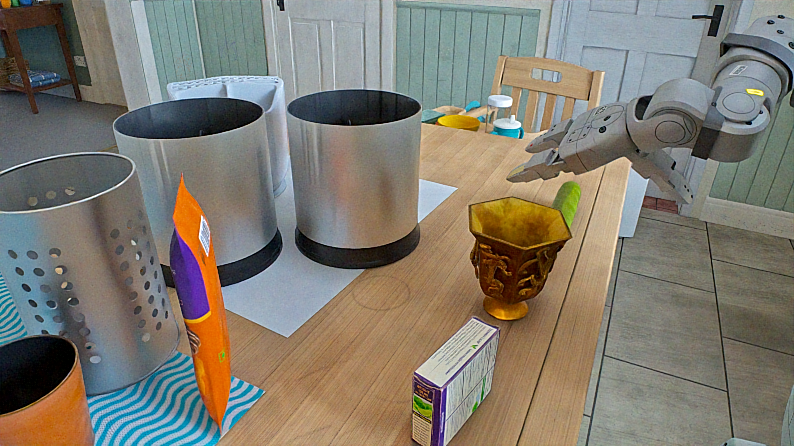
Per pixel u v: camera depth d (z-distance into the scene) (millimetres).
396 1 2898
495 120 1352
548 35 2629
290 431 396
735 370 1681
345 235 580
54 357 369
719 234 2529
